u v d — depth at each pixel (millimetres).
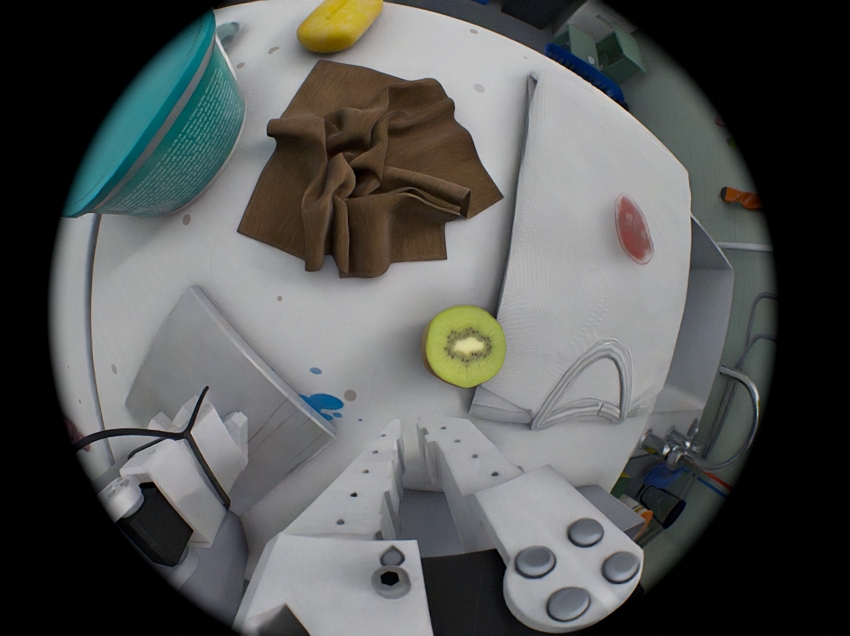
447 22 172
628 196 216
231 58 147
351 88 173
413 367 215
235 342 177
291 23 150
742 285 460
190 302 166
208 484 108
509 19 1042
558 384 230
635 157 211
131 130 67
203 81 87
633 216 202
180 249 172
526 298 206
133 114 65
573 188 201
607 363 241
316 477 216
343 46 154
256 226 180
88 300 162
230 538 172
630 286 230
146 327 173
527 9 919
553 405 232
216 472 120
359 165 164
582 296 220
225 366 177
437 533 172
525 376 219
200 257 176
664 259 233
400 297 206
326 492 61
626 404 254
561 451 256
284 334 196
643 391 254
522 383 220
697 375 574
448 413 225
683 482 515
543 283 208
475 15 1015
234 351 177
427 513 196
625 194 215
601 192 209
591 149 200
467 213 195
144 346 175
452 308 184
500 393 218
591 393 243
